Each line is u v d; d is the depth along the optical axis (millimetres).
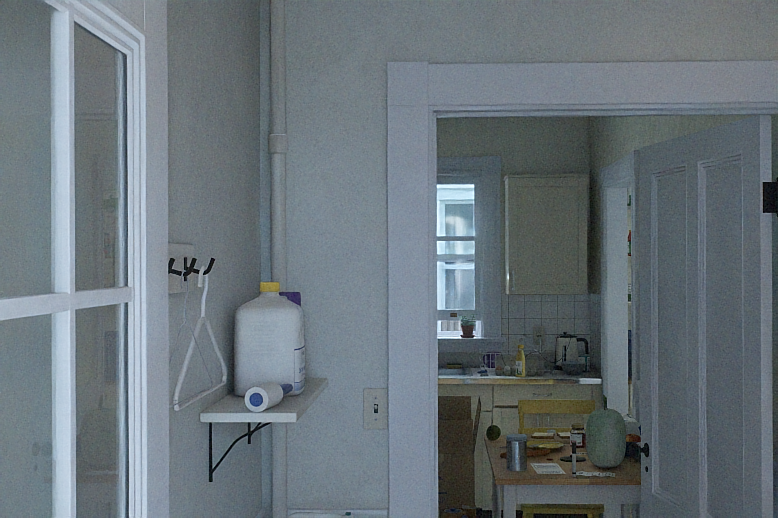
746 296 3279
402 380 3077
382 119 3098
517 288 7068
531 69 3065
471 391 6793
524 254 7074
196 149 2284
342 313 3102
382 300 3098
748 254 3265
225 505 2579
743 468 3300
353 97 3101
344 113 3102
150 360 1376
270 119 3039
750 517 3259
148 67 1373
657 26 3070
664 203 3943
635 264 5586
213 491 2442
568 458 4868
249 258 2924
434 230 3142
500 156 7368
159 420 1419
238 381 2559
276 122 3024
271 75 3032
